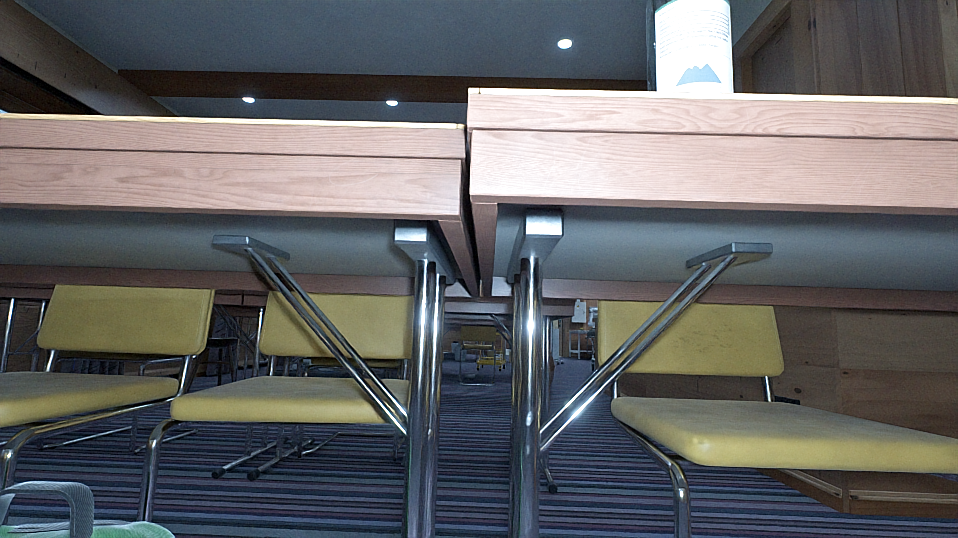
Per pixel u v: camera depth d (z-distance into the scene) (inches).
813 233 20.71
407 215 13.30
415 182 13.20
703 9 17.03
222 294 71.93
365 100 164.05
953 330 68.51
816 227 19.65
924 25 74.97
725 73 16.88
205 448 88.16
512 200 11.48
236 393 33.27
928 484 65.77
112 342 44.59
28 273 42.52
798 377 75.97
